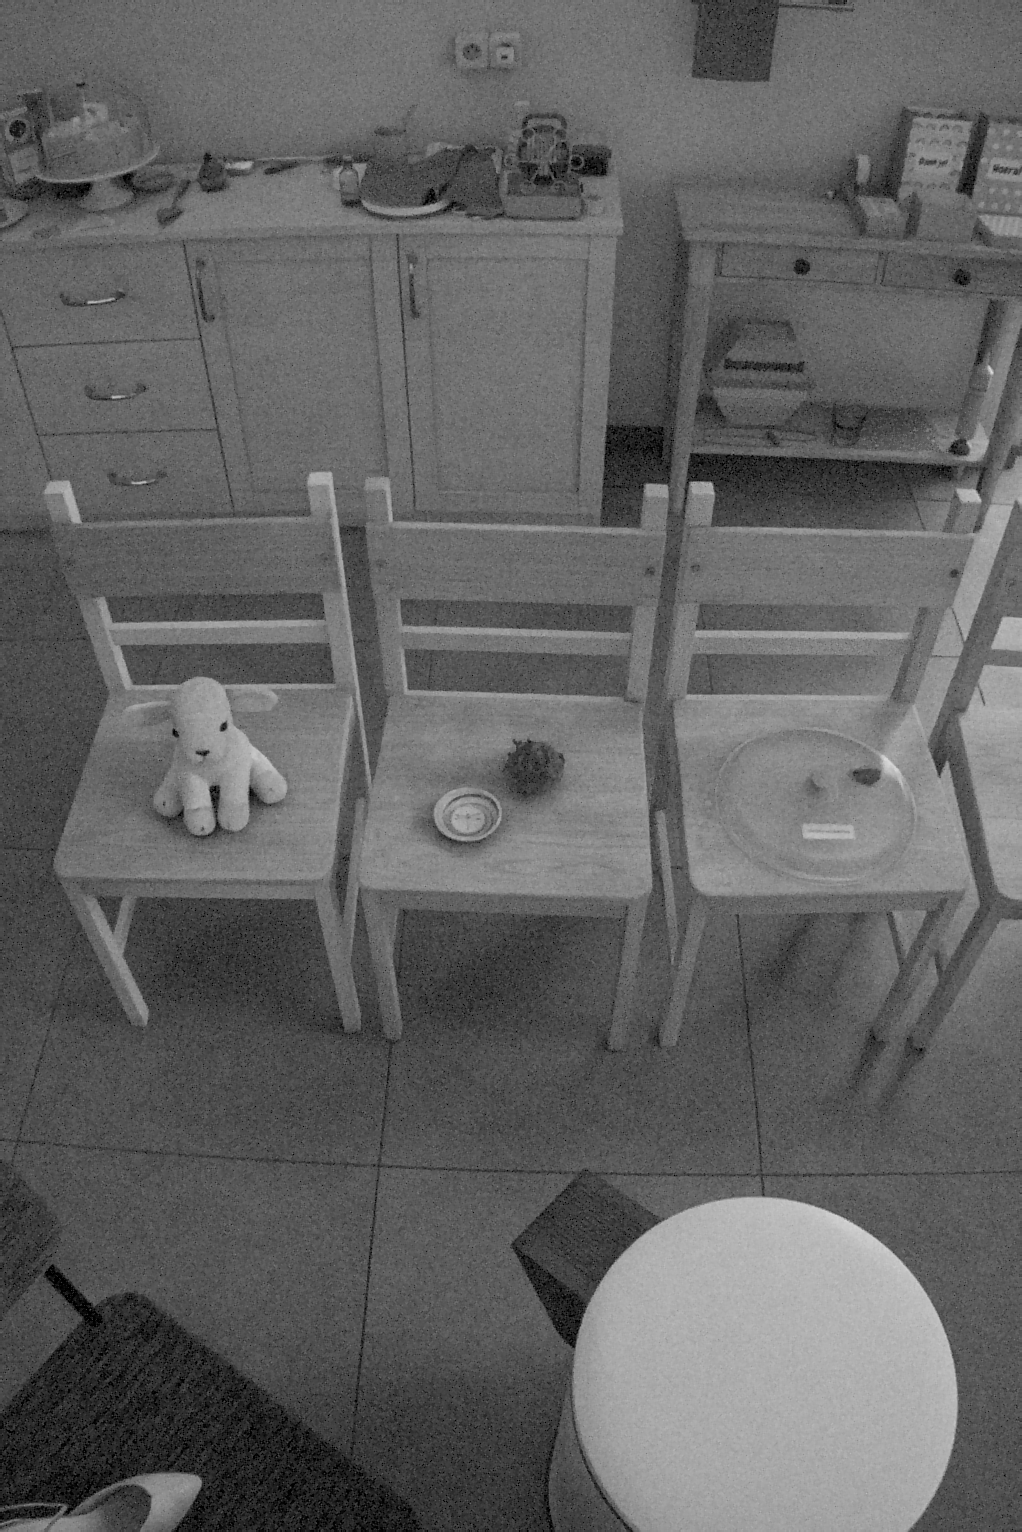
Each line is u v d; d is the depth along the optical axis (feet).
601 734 5.878
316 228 7.391
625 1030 6.211
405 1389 5.220
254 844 5.459
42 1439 3.725
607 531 5.189
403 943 6.861
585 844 5.430
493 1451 5.028
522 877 5.314
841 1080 6.221
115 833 5.513
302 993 6.648
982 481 9.062
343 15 7.479
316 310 7.922
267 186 7.883
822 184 8.167
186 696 5.133
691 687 8.198
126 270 7.676
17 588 9.071
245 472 8.960
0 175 7.983
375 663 8.403
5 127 7.490
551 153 7.297
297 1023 6.521
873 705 5.988
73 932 6.931
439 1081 6.279
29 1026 6.508
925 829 5.449
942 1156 5.906
